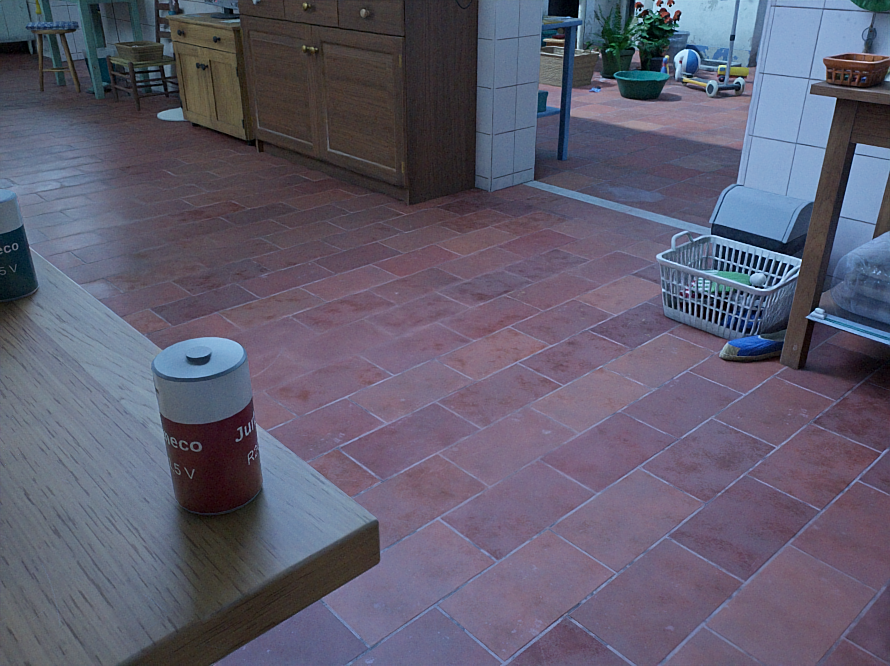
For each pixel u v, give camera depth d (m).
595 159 4.283
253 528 0.295
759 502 1.719
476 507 1.705
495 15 3.411
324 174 4.030
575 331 2.451
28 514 0.303
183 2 5.395
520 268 2.907
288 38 3.855
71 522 0.299
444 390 2.137
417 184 3.563
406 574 1.528
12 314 0.460
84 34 5.607
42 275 0.511
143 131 4.888
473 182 3.798
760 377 2.197
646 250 3.068
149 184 3.870
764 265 2.518
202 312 2.576
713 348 2.350
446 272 2.875
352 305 2.623
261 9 3.938
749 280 2.430
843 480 1.788
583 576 1.523
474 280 2.808
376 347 2.358
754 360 2.276
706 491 1.753
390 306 2.615
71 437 0.348
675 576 1.523
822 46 2.482
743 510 1.696
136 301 2.653
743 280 2.432
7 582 0.272
